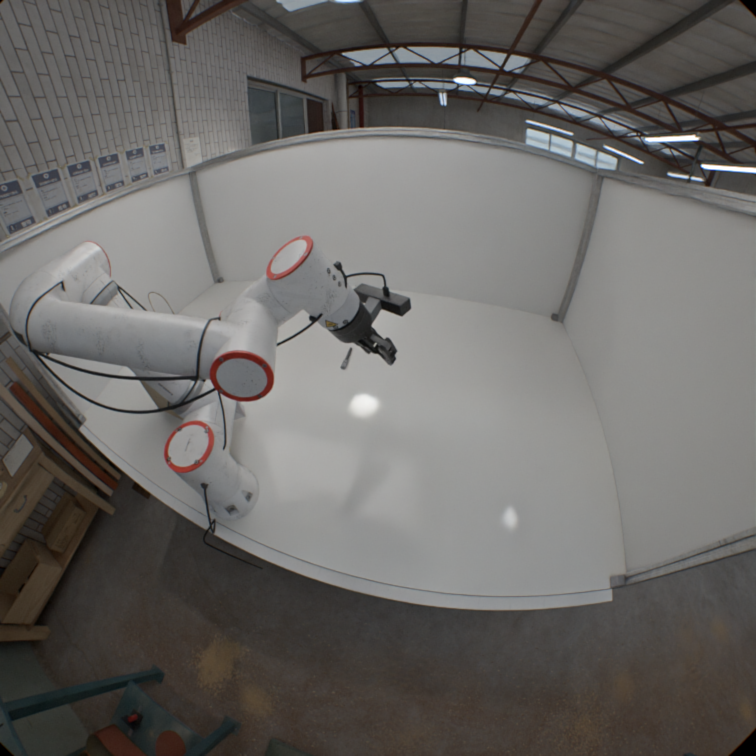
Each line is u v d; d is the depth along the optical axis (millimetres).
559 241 878
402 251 1129
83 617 616
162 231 976
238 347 284
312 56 2167
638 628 597
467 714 530
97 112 669
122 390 823
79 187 818
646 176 362
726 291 214
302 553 485
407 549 492
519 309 1149
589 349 822
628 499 449
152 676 508
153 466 605
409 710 579
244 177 1006
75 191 804
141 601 823
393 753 419
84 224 561
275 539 504
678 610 562
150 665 571
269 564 1150
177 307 1220
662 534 291
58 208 742
